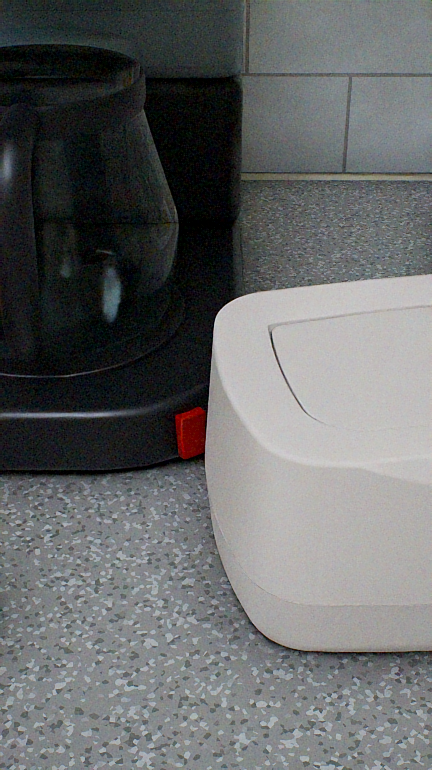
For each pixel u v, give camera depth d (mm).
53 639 436
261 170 841
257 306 472
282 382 421
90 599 455
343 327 463
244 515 410
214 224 677
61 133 478
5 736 395
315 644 418
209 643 434
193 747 392
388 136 827
